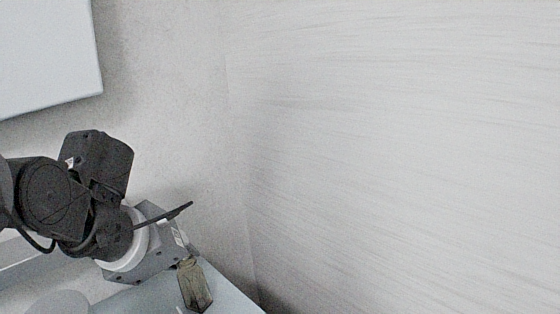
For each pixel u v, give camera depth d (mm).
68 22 299
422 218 328
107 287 469
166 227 324
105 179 253
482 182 263
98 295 459
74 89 325
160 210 336
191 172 540
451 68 256
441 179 298
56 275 405
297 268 557
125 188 277
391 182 348
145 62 441
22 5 256
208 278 517
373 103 336
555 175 206
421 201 324
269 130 497
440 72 266
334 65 361
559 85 185
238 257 660
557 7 166
